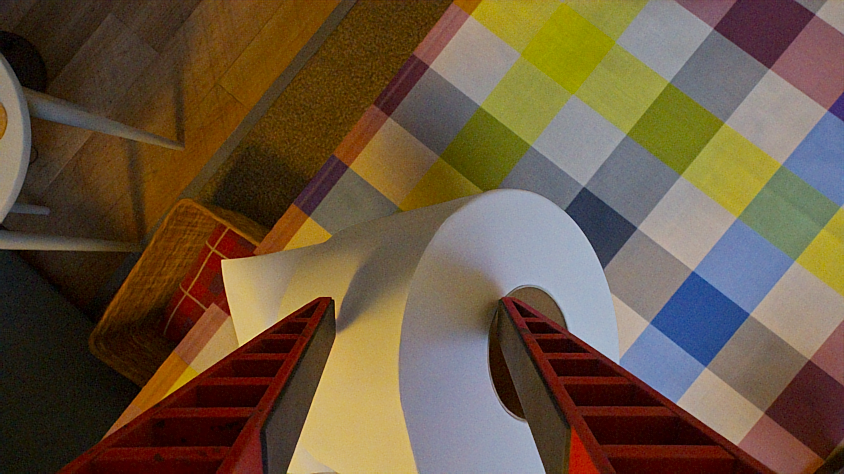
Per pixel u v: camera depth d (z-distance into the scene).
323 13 1.258
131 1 1.292
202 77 1.273
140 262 1.001
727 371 0.287
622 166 0.295
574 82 0.298
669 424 0.089
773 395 0.285
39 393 0.914
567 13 0.300
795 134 0.289
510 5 0.302
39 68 1.287
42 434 0.851
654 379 0.290
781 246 0.288
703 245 0.290
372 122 0.306
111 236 1.276
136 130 1.089
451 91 0.303
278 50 1.262
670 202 0.292
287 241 0.307
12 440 0.807
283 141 1.254
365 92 1.244
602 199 0.295
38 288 1.153
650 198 0.293
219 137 1.265
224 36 1.273
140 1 1.291
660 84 0.295
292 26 1.262
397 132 0.305
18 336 0.992
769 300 0.287
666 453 0.078
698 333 0.289
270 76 1.261
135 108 1.282
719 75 0.293
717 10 0.294
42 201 1.291
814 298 0.285
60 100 1.200
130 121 1.282
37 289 1.147
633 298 0.292
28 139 0.779
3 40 1.283
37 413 0.877
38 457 0.813
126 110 1.284
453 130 0.302
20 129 0.768
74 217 1.284
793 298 0.286
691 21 0.295
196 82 1.274
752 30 0.292
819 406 0.284
